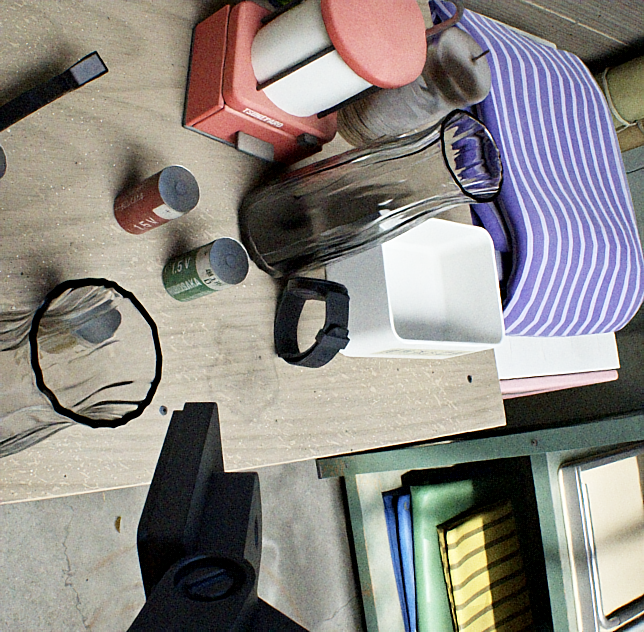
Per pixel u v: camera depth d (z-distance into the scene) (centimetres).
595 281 115.7
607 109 128.8
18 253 61.4
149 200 63.9
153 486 13.8
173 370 68.1
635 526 160.4
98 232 66.0
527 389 117.7
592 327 119.8
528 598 184.8
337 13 62.6
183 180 64.4
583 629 143.6
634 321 184.5
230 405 71.0
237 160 76.2
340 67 65.7
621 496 158.7
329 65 65.9
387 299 74.7
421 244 88.3
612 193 124.2
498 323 84.7
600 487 154.4
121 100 69.5
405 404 84.1
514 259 105.6
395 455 168.6
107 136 68.1
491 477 188.3
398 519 176.7
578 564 144.6
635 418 134.3
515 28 133.0
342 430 78.3
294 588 173.7
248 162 77.0
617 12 138.2
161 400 66.9
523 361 116.9
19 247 61.5
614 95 149.7
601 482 154.9
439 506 175.4
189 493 13.4
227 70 69.7
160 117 71.7
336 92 68.5
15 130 62.9
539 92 116.8
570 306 113.9
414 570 174.9
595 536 150.8
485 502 186.9
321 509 182.1
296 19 66.8
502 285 108.6
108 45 69.6
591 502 151.7
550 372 120.6
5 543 137.7
